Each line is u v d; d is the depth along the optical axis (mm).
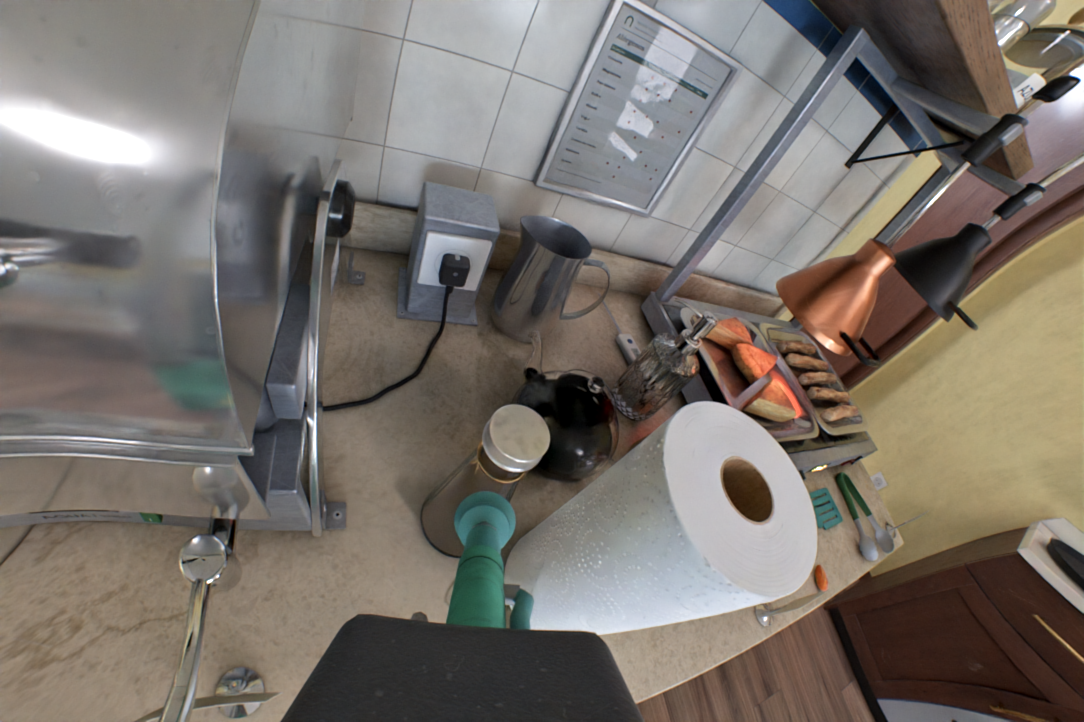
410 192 583
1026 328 1188
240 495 190
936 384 1523
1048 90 306
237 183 118
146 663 213
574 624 286
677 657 388
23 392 104
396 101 471
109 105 82
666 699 1079
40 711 188
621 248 772
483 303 639
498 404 524
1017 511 1164
